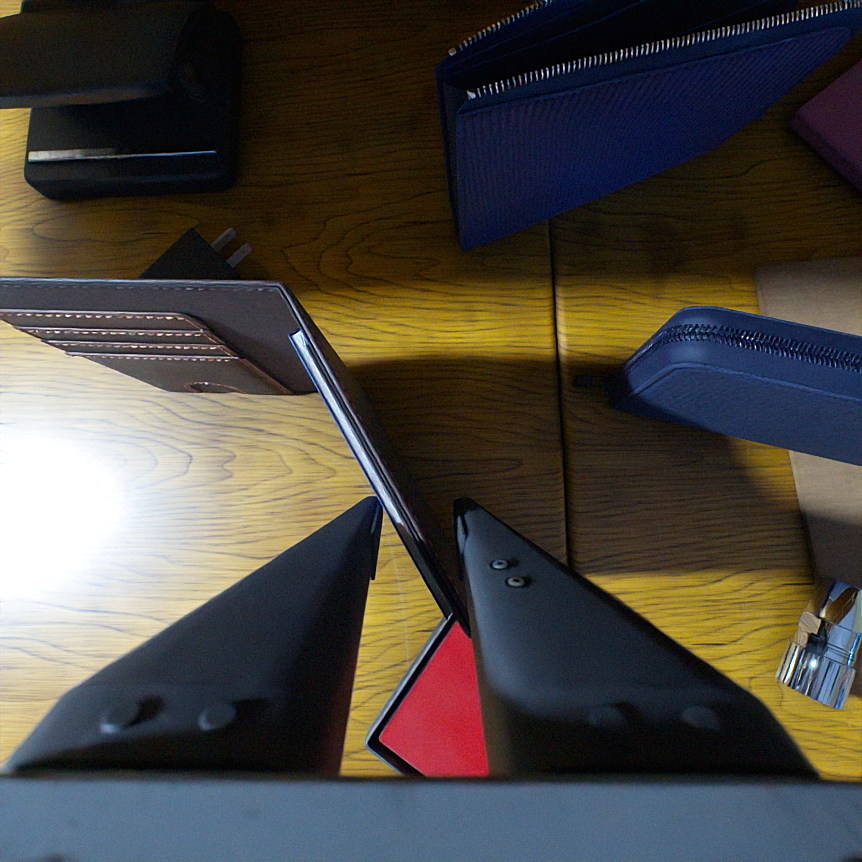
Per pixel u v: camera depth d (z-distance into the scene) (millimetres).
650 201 291
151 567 272
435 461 274
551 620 92
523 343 282
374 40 313
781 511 264
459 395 279
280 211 298
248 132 307
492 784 52
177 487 278
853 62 299
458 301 287
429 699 244
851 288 275
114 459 281
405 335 285
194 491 277
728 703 72
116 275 297
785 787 52
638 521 266
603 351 279
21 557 275
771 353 173
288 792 51
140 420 284
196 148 285
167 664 78
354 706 258
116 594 271
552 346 281
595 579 263
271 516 273
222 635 85
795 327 177
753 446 269
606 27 199
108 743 64
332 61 312
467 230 265
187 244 273
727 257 284
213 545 272
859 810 50
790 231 285
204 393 284
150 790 51
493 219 264
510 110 192
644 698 72
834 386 173
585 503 268
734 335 175
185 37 250
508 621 92
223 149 288
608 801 50
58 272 298
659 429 272
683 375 191
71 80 232
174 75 239
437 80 194
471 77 195
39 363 291
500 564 112
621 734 67
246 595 98
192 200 302
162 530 274
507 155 218
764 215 287
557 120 209
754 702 73
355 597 105
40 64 237
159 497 277
